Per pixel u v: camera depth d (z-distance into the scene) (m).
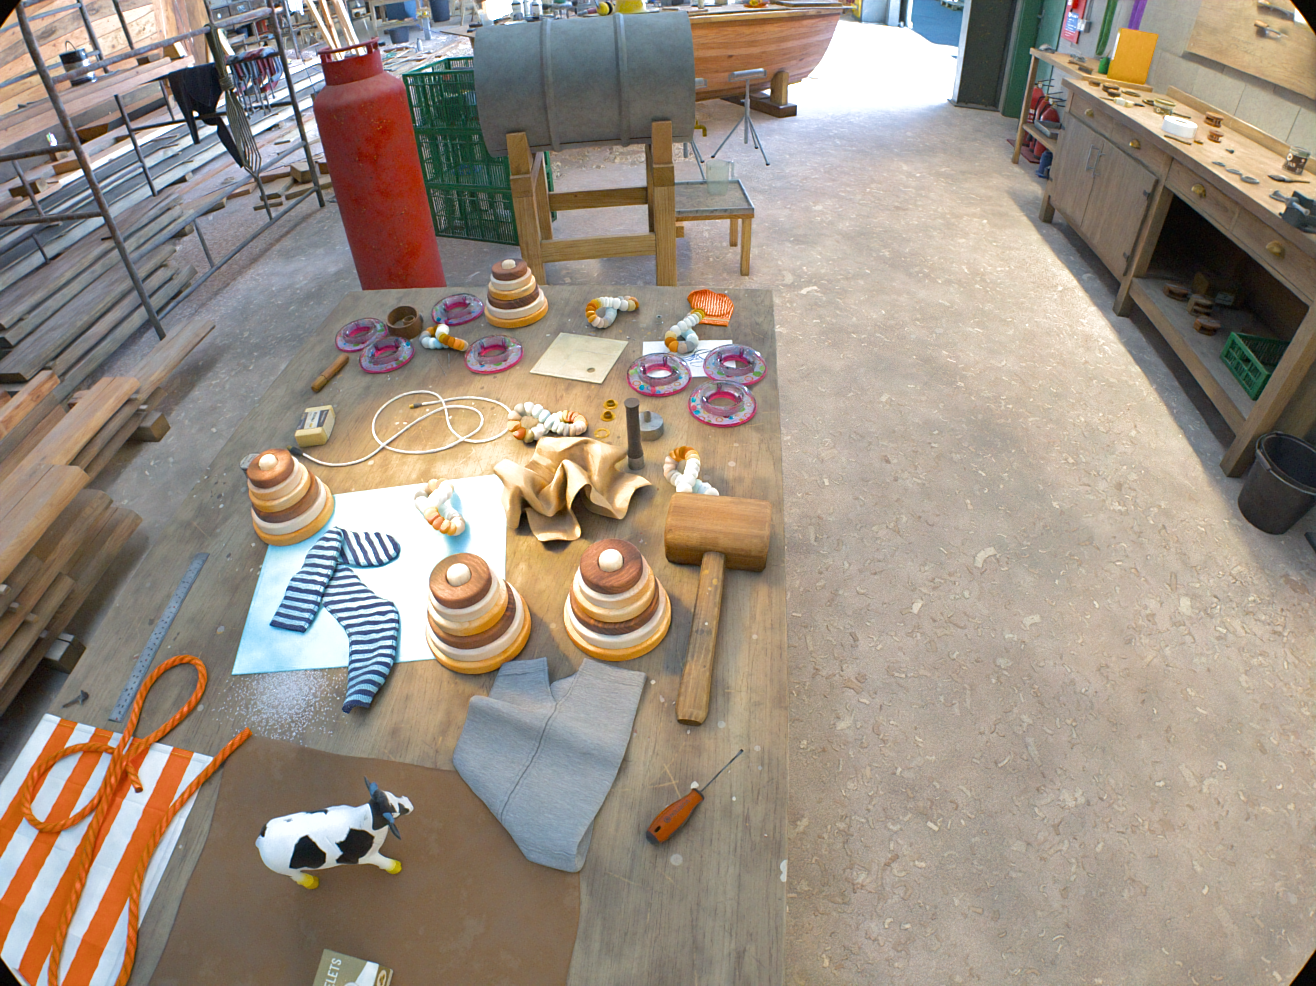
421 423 1.220
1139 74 3.347
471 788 0.727
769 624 0.889
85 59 3.433
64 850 0.648
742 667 0.845
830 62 6.491
